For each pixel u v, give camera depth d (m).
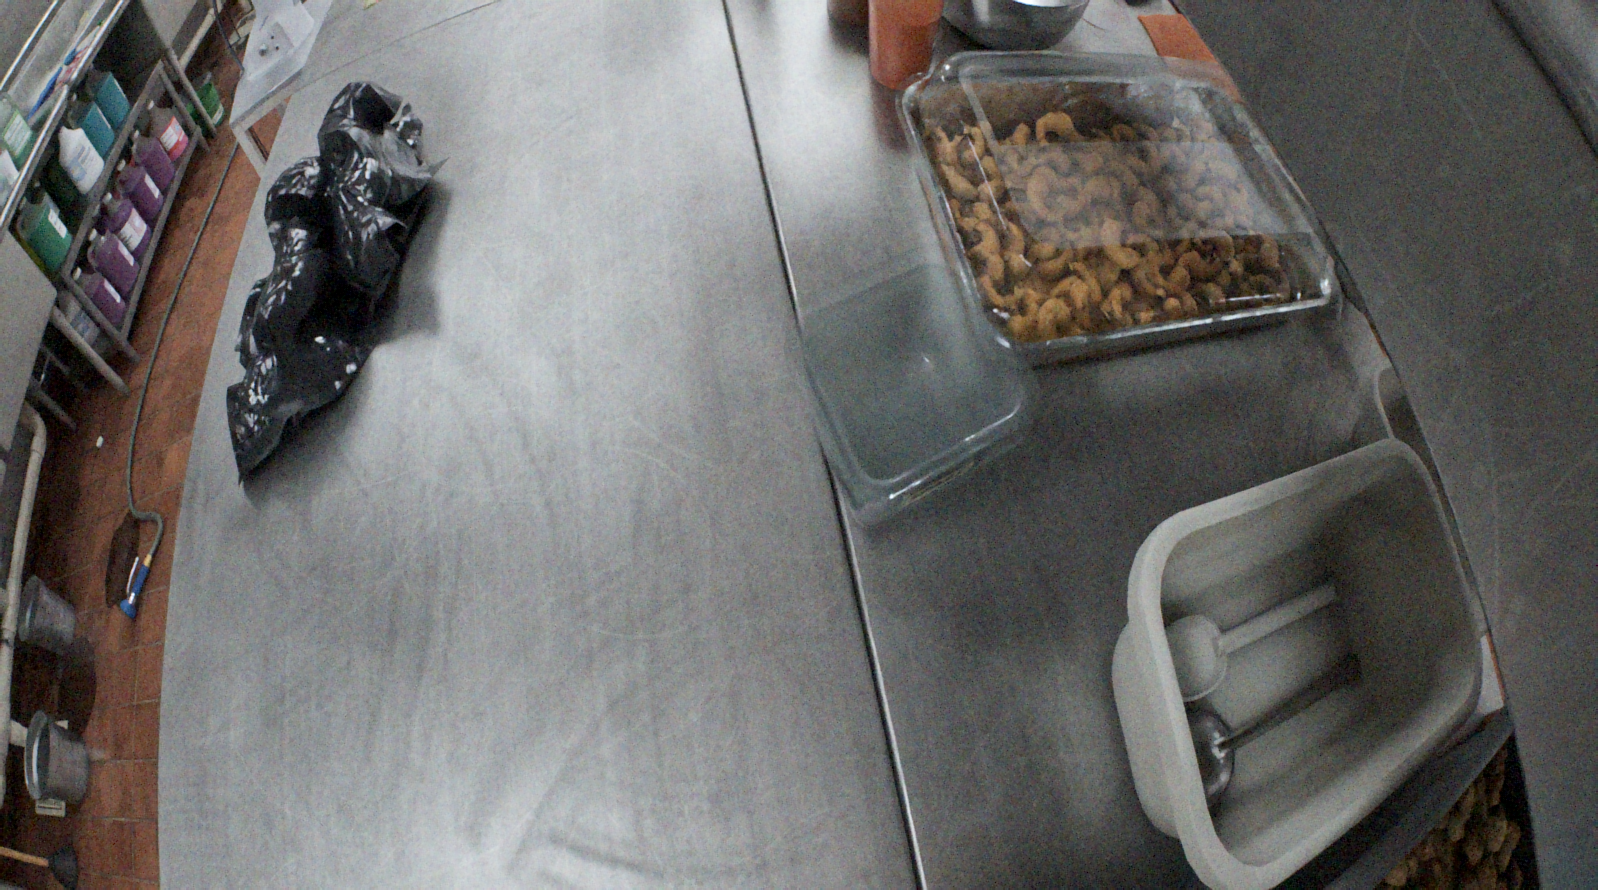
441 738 0.501
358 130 0.621
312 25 1.206
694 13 0.876
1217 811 0.459
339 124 0.630
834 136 0.767
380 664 0.522
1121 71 0.850
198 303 1.875
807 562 0.566
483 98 0.816
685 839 0.479
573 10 0.894
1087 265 0.687
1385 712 0.449
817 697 0.523
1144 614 0.396
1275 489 0.428
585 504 0.585
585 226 0.713
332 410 0.624
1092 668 0.529
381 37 0.913
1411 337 0.085
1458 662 0.386
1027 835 0.479
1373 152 0.085
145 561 1.434
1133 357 0.651
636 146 0.762
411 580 0.554
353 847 0.457
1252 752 0.490
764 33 0.853
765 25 0.861
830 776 0.499
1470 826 0.358
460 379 0.636
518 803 0.484
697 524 0.579
